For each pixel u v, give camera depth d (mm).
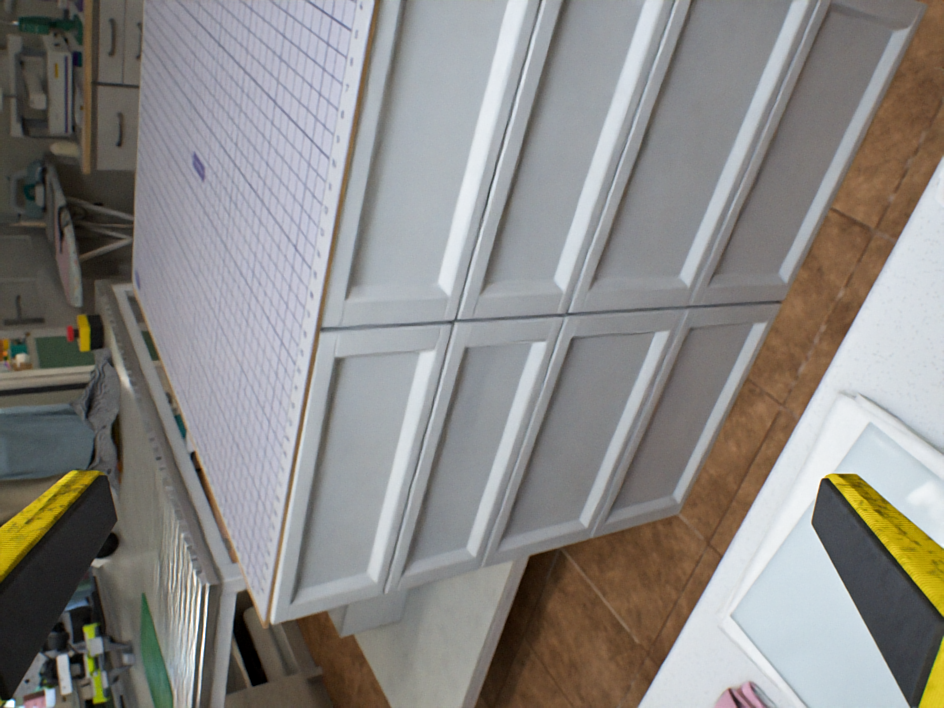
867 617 86
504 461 1169
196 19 1165
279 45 878
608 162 941
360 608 2024
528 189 920
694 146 1023
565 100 876
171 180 1373
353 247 823
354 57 718
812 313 1280
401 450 1050
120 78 3098
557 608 1921
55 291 3381
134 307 3449
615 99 910
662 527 1602
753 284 1248
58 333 3183
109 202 3932
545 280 1019
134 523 1741
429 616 2007
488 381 1072
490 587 1750
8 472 4180
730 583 544
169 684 1518
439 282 928
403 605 2116
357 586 1151
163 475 1420
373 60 721
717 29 931
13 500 4221
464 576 1843
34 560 83
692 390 1356
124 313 1894
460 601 1868
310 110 815
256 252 999
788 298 1316
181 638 1383
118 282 3579
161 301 1517
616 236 1042
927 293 417
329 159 782
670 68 928
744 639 524
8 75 3105
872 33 1080
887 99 1147
